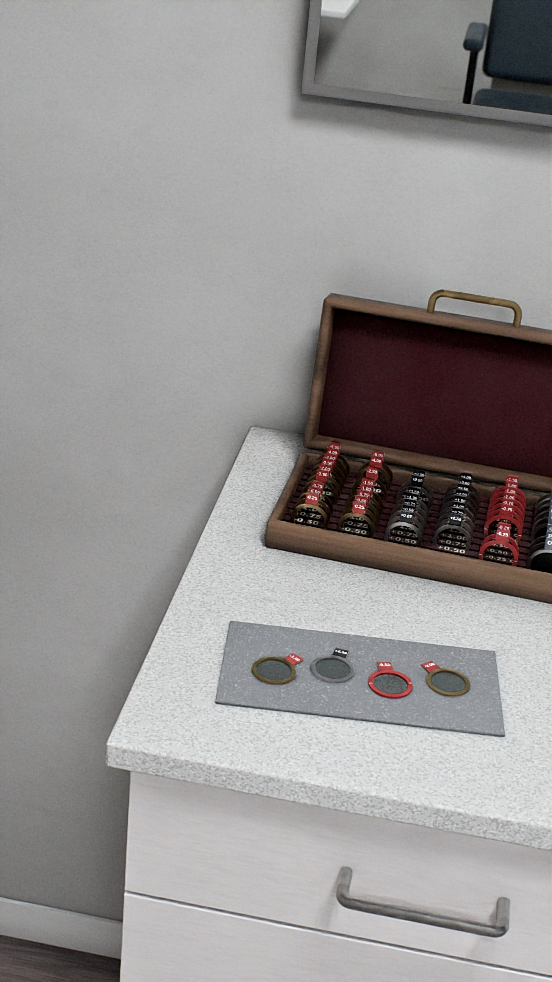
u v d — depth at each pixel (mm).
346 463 1457
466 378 1458
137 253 1525
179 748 1082
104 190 1498
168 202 1492
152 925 1185
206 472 1638
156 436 1627
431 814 1057
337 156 1437
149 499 1669
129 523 1690
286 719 1127
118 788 1891
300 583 1310
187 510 1667
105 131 1468
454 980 1153
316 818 1098
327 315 1442
